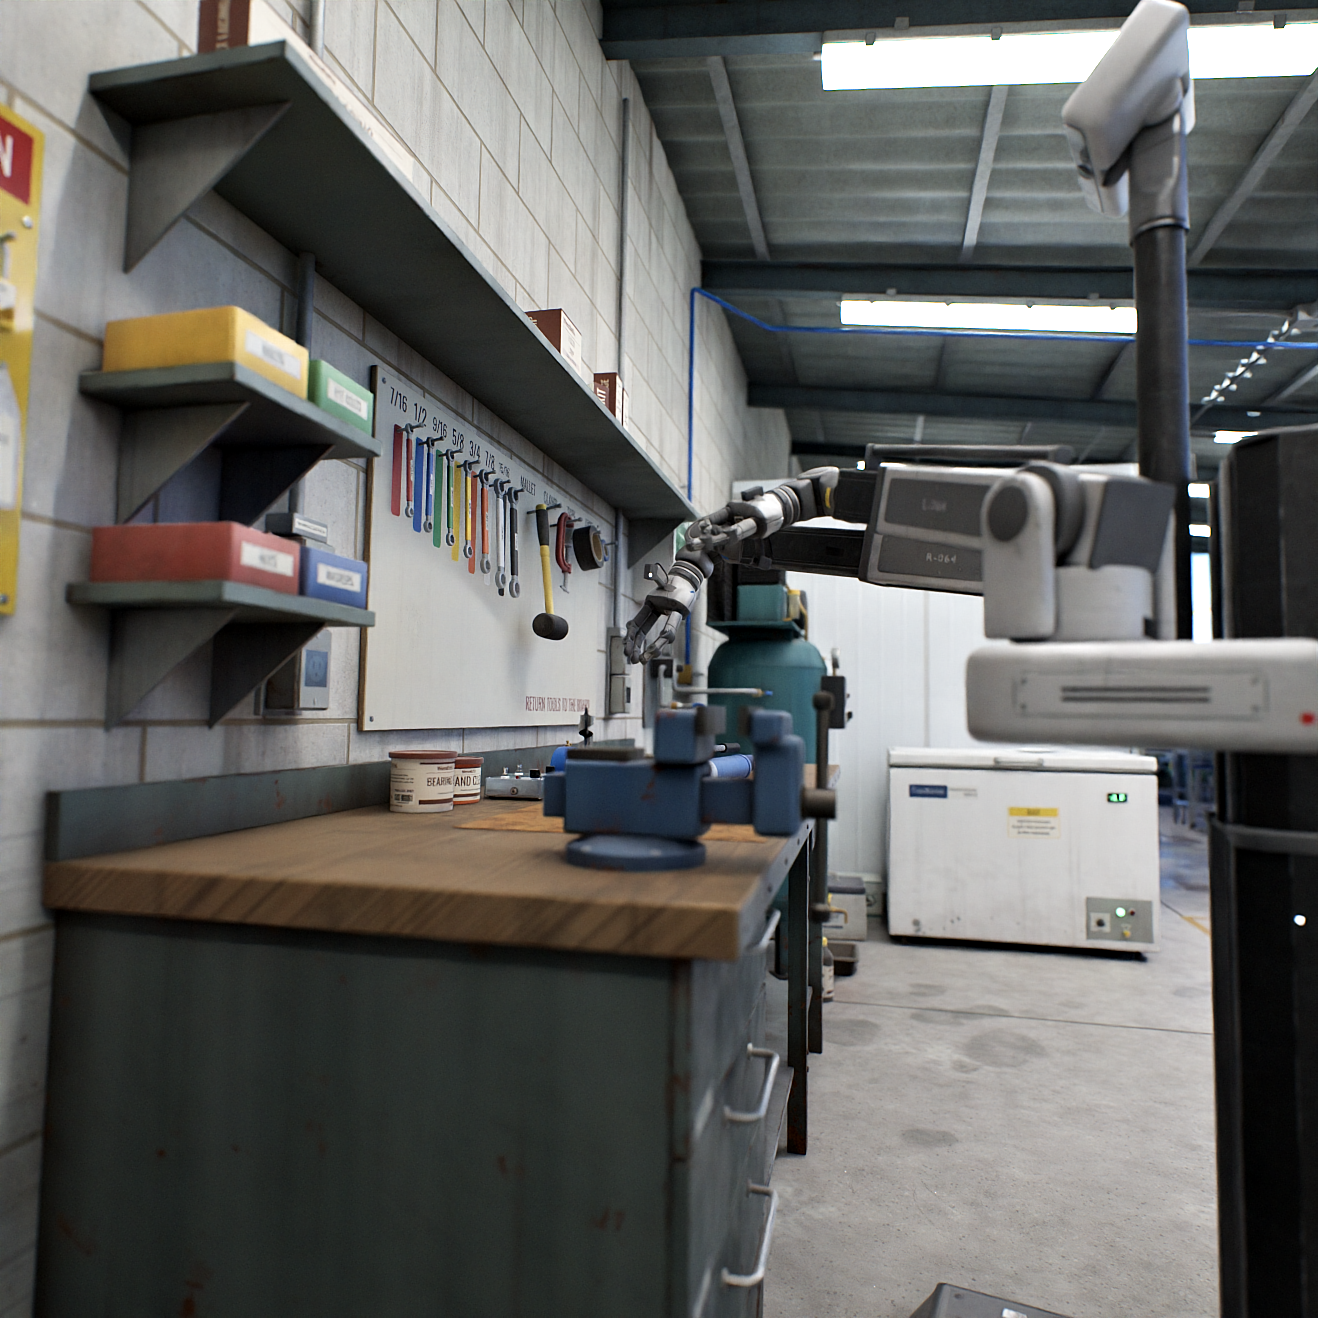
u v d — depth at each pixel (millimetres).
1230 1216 928
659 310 3451
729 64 2971
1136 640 821
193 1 1089
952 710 4748
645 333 3240
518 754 2026
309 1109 824
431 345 1584
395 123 1549
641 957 762
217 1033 851
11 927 859
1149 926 3803
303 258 1264
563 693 2342
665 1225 743
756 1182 1162
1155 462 994
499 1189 777
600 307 2708
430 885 797
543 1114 773
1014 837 3952
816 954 2762
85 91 940
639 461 2296
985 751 4277
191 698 1086
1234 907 878
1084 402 5359
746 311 4848
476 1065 790
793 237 4023
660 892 782
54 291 905
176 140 979
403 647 1546
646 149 3255
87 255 943
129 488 974
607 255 2779
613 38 2681
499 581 1853
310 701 1214
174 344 916
